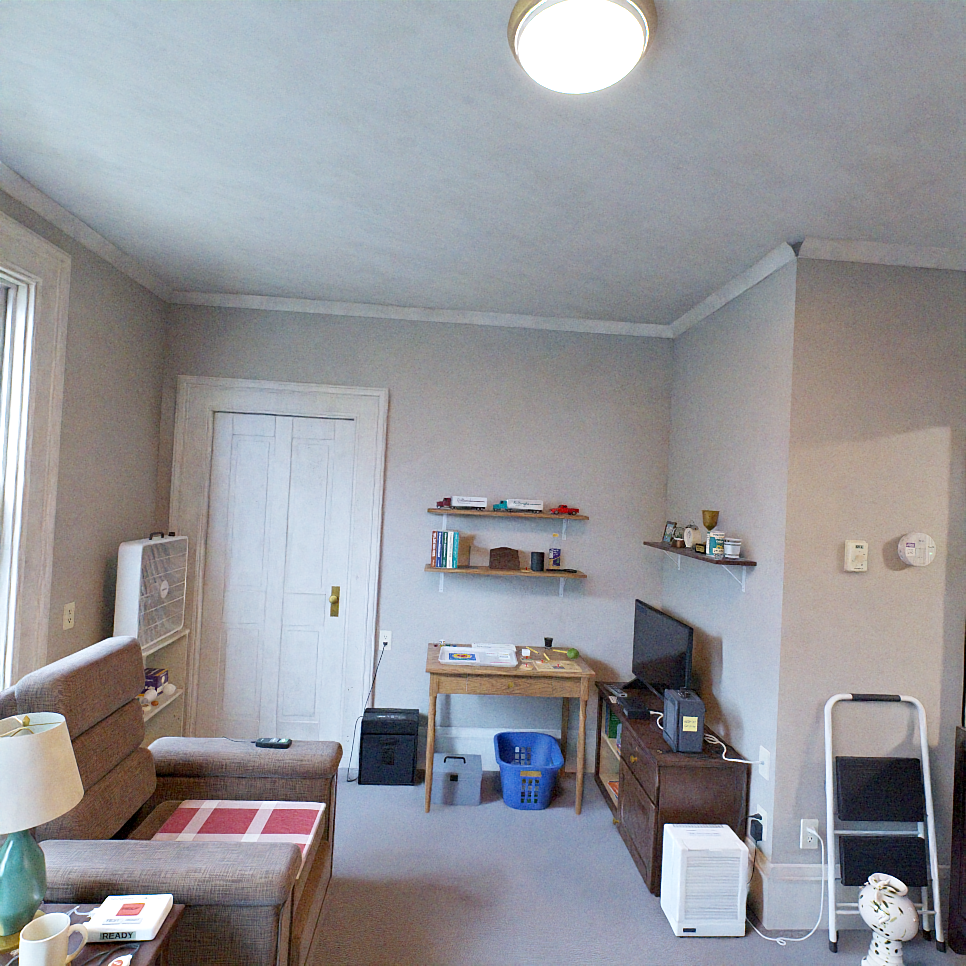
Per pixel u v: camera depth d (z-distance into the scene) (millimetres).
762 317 2588
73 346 2574
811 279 2352
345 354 3468
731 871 2233
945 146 1695
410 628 3475
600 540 3559
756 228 2255
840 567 2346
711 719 2866
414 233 2454
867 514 2356
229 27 1386
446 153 1859
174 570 3184
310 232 2497
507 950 2116
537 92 1556
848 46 1348
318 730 3464
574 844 2781
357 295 3293
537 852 2704
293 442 3482
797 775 2323
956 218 2102
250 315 3433
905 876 2236
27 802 1245
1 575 2267
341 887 2402
